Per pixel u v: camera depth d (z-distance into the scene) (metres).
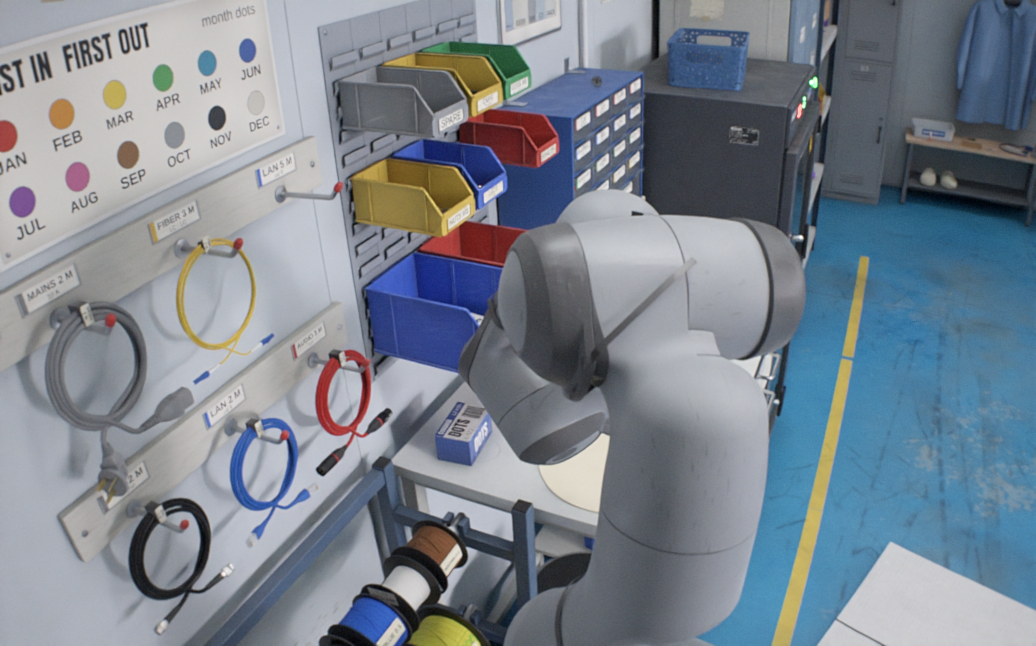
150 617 0.953
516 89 1.266
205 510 1.026
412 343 1.281
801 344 3.344
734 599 0.513
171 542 0.974
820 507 2.464
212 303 0.977
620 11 2.121
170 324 0.917
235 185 0.955
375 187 1.162
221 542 1.066
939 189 4.587
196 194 0.898
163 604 0.973
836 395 3.000
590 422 0.869
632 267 0.489
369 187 1.167
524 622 0.618
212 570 1.056
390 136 1.246
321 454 1.257
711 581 0.485
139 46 0.782
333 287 1.207
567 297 0.481
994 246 4.160
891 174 5.001
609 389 0.502
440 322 1.230
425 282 1.394
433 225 1.148
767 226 0.540
